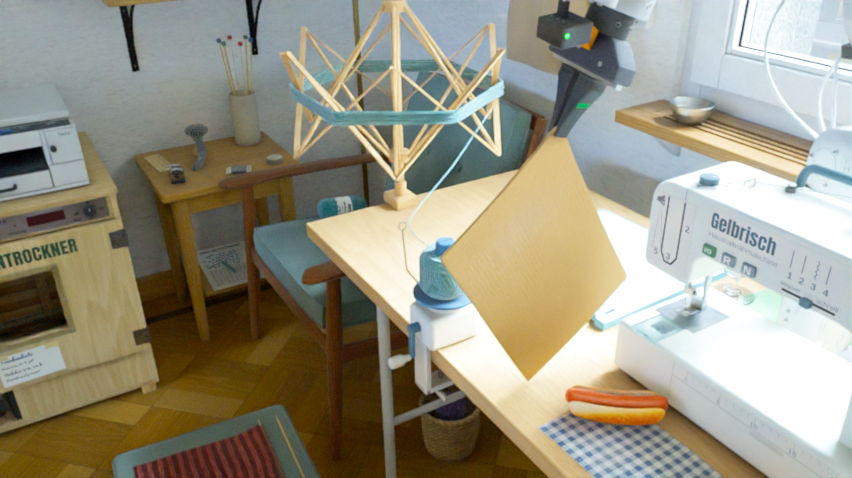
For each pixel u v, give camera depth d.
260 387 2.174
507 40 2.013
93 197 1.831
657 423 0.940
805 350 0.934
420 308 1.089
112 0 1.914
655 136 1.511
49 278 2.195
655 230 0.936
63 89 2.219
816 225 0.790
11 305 2.168
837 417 0.822
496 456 1.909
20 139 1.743
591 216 0.944
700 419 0.913
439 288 1.044
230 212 2.666
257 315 2.349
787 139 1.412
